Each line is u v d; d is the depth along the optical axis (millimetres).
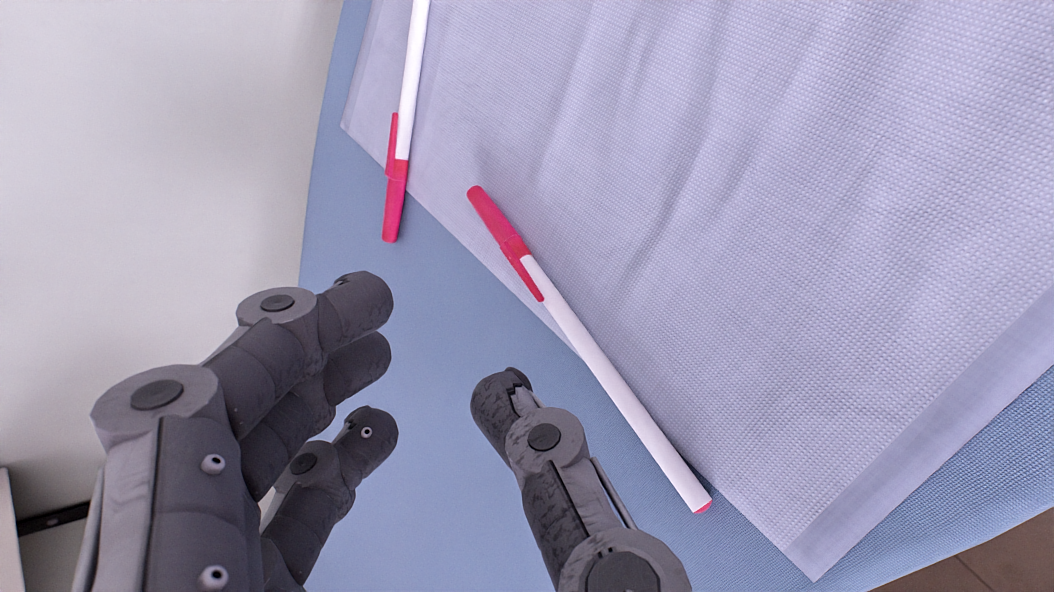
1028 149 117
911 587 885
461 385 248
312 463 129
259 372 95
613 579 90
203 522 66
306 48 365
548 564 103
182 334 466
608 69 185
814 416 148
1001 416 123
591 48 190
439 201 251
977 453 126
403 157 258
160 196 375
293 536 116
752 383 159
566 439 119
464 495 251
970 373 125
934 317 129
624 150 183
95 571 67
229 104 360
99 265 383
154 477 70
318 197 328
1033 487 121
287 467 130
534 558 223
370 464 138
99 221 363
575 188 198
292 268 487
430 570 272
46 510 514
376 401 298
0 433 430
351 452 135
